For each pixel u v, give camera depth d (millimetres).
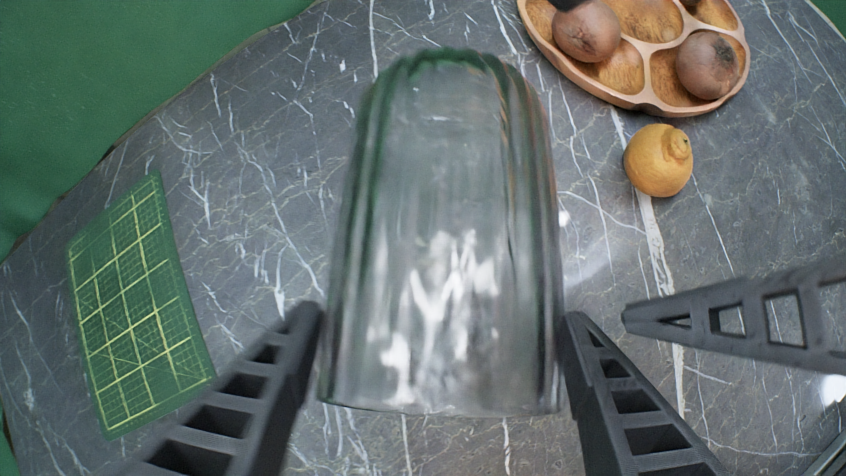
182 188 448
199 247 424
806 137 355
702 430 306
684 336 61
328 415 361
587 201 377
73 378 411
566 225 375
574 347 87
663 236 358
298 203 418
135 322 412
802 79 373
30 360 430
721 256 343
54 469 382
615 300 351
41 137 387
